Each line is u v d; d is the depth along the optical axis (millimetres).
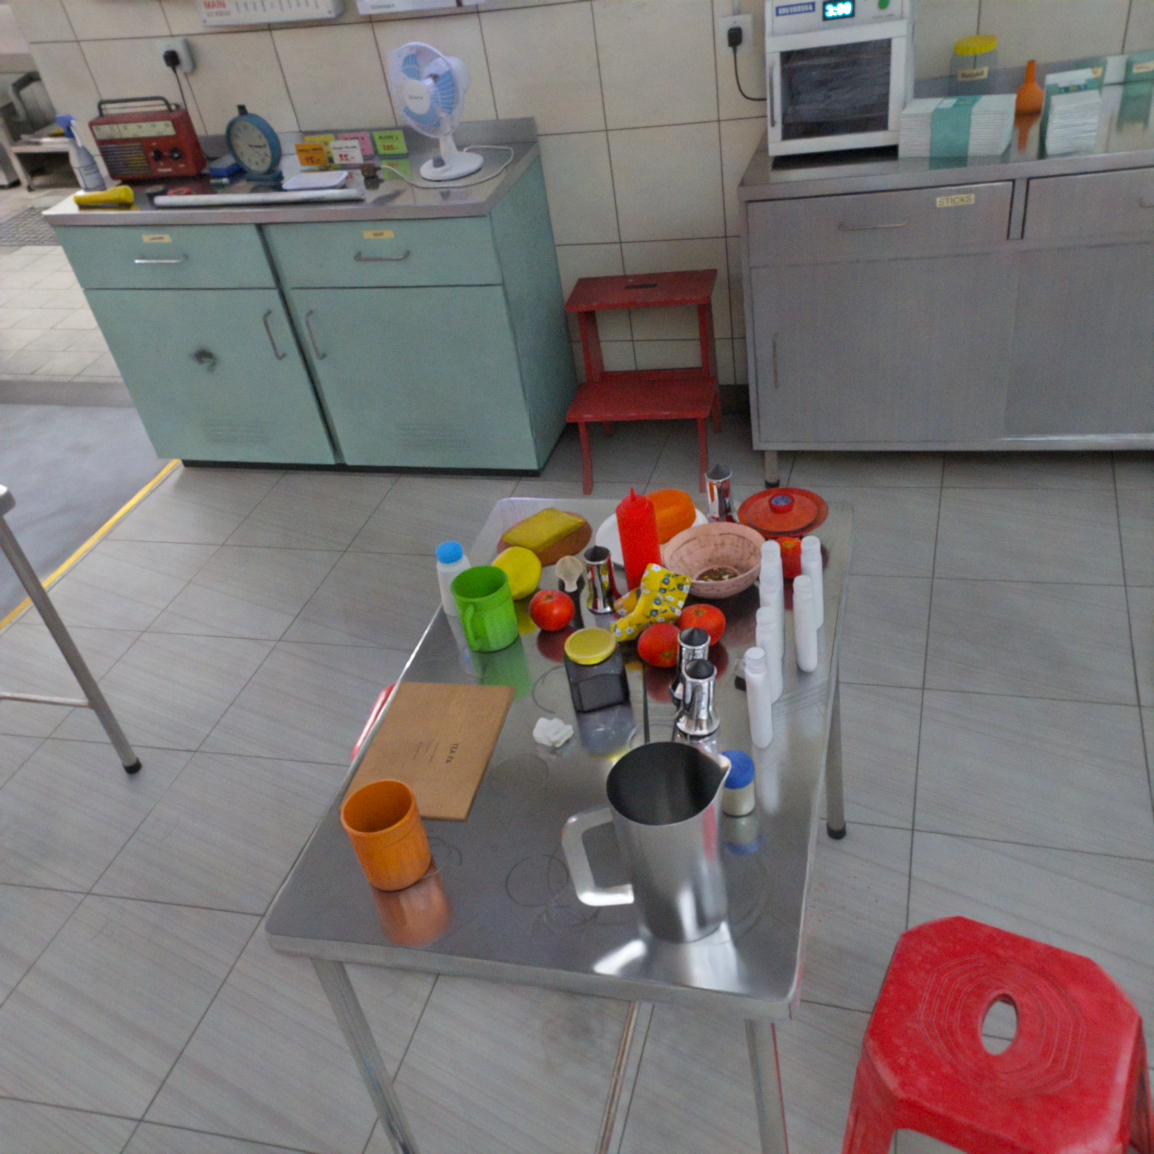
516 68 3196
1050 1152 1335
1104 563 2805
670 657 1568
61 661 3118
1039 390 2905
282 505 3606
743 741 1462
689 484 3359
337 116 3420
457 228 3027
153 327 3499
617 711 1539
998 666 2580
